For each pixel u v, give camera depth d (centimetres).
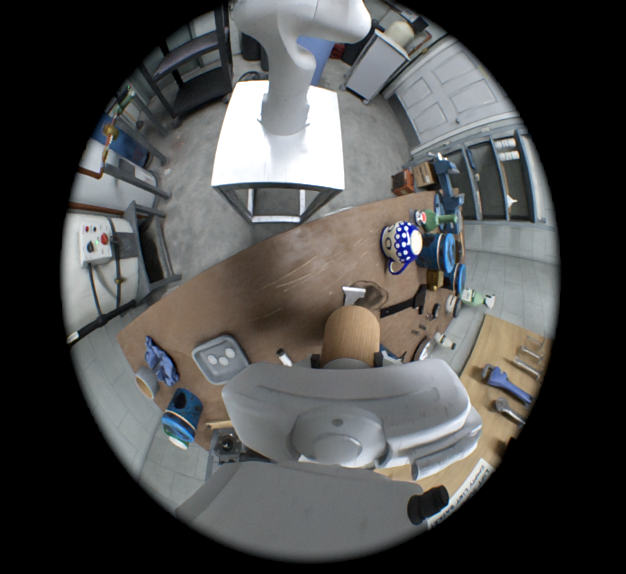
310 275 28.6
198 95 47.0
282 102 21.9
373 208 30.5
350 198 121.0
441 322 51.1
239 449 20.3
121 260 28.6
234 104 26.3
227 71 37.8
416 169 118.7
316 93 32.6
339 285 30.7
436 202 36.7
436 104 57.6
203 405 25.2
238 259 24.5
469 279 71.7
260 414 5.8
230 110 26.5
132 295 40.0
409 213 34.3
